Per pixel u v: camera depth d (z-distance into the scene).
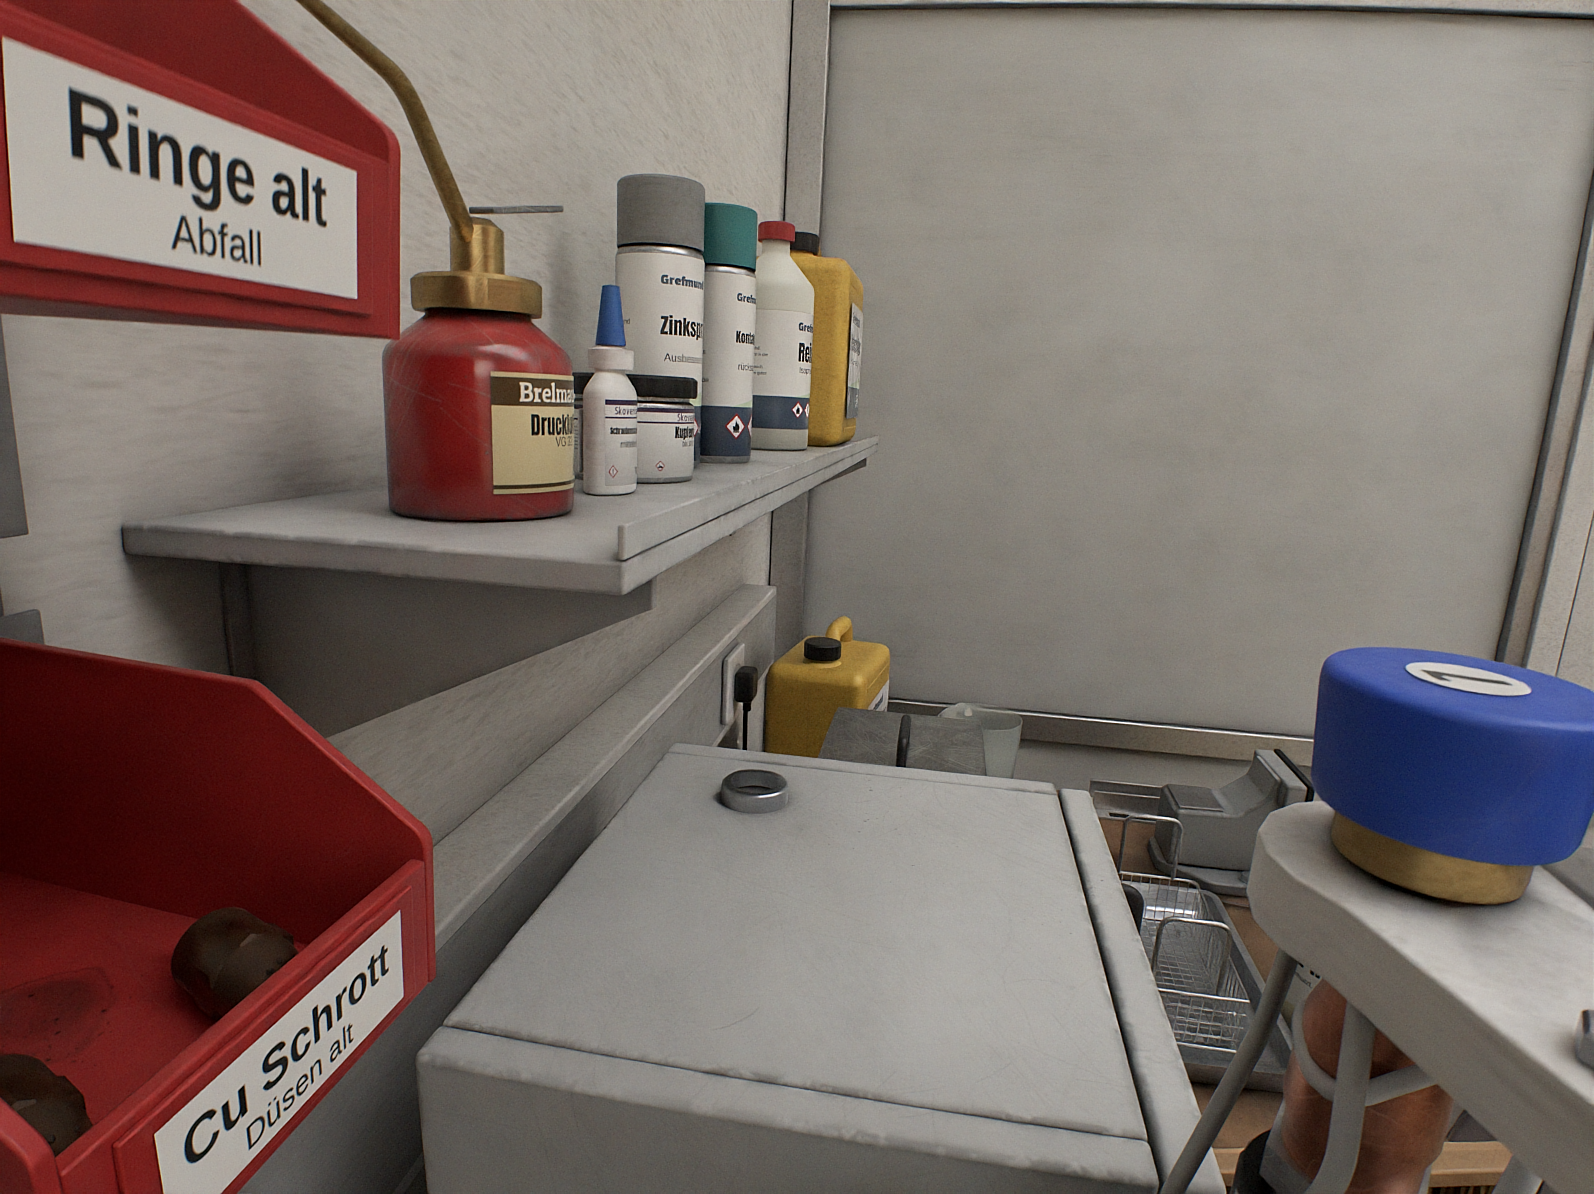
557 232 0.652
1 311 0.183
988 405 1.481
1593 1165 0.127
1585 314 1.283
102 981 0.205
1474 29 1.245
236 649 0.376
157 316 0.148
